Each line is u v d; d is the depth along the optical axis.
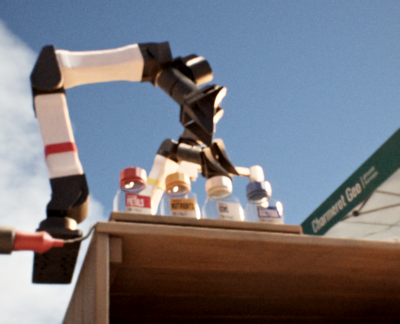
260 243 0.771
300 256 0.831
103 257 0.664
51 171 0.855
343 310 1.121
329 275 0.924
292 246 0.793
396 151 3.400
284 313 1.093
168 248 0.752
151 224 0.783
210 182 0.906
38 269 0.811
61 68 0.998
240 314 1.066
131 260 0.775
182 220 0.796
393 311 1.170
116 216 0.760
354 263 0.884
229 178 1.424
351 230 5.652
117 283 0.848
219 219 0.821
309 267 0.878
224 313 1.049
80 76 1.030
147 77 1.102
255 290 0.949
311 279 0.930
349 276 0.939
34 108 0.986
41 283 0.861
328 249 0.819
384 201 5.131
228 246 0.768
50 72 0.966
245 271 0.866
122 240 0.713
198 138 1.008
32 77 0.949
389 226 5.514
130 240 0.716
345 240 0.825
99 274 0.649
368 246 0.834
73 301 0.860
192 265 0.816
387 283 0.995
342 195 3.932
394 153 3.416
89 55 1.045
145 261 0.783
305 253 0.823
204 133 1.017
